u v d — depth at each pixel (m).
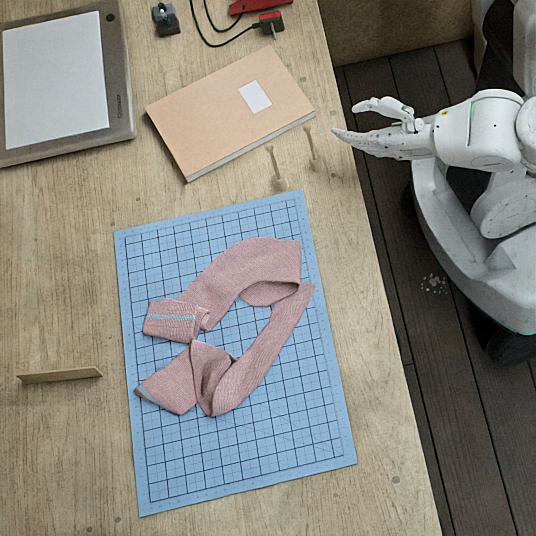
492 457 2.170
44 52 1.577
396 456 1.259
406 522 1.220
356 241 1.409
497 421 2.208
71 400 1.321
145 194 1.467
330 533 1.219
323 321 1.350
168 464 1.269
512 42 1.568
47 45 1.584
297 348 1.334
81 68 1.557
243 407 1.299
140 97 1.552
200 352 1.323
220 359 1.284
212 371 1.284
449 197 2.136
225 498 1.247
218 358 1.286
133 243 1.425
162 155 1.498
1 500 1.263
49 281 1.408
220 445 1.276
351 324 1.349
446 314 2.337
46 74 1.555
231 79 1.538
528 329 2.019
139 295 1.385
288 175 1.468
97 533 1.236
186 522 1.236
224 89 1.530
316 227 1.424
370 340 1.336
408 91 2.649
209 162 1.468
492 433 2.195
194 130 1.497
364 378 1.311
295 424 1.284
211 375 1.284
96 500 1.256
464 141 1.266
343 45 2.620
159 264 1.406
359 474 1.251
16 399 1.326
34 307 1.390
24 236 1.445
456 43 2.716
